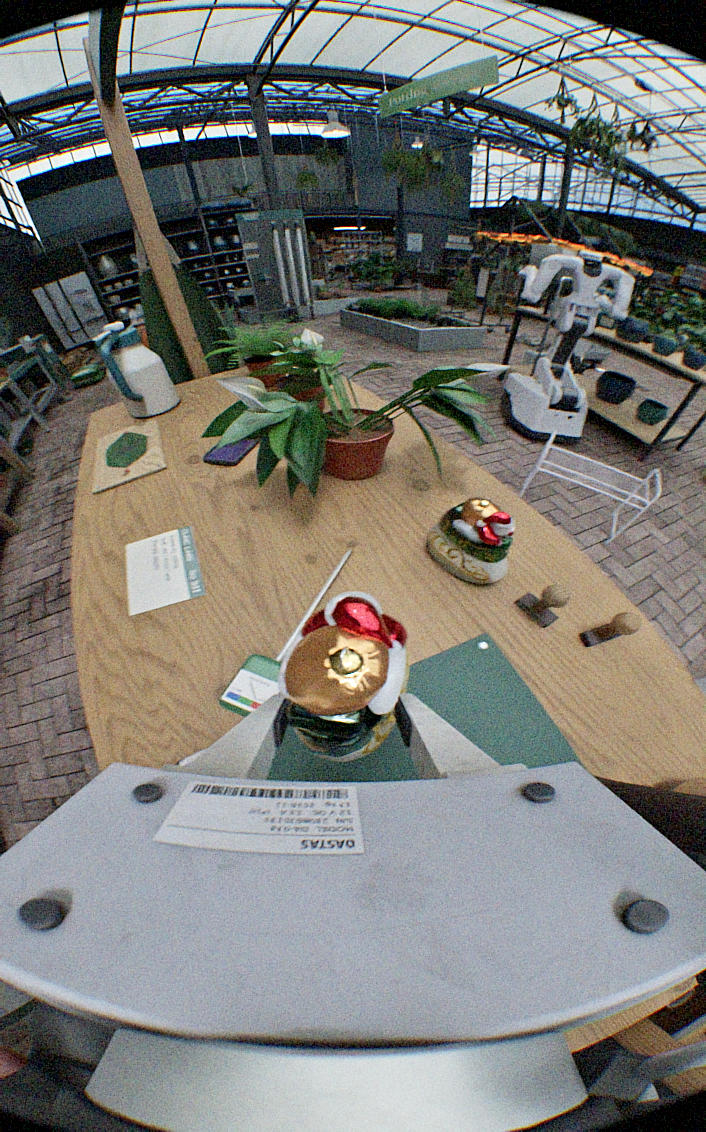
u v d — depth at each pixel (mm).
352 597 119
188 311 702
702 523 1486
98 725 312
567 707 290
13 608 1488
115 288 4404
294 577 408
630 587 1301
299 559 423
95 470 583
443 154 3518
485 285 2495
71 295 4131
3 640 1375
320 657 108
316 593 392
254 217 2472
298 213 2565
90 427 733
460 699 306
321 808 51
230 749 96
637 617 273
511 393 1944
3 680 1245
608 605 350
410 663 336
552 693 301
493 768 75
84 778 992
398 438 564
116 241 3400
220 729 308
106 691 336
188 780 59
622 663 307
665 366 1250
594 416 2200
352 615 112
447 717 297
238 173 3933
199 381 825
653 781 225
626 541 1450
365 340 3459
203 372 833
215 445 572
